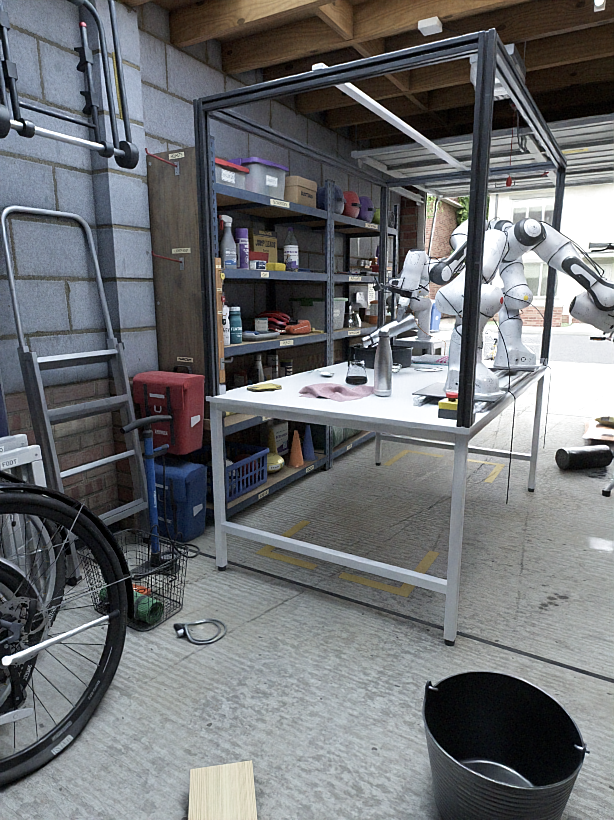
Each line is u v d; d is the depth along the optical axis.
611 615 1.975
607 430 4.159
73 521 1.567
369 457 3.862
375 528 2.704
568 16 2.501
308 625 1.919
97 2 2.168
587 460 3.547
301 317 3.967
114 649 1.587
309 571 2.290
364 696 1.582
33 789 1.289
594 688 1.612
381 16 2.535
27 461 1.893
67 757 1.377
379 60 1.560
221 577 2.243
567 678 1.654
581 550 2.470
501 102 3.768
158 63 2.593
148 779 1.314
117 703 1.557
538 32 2.571
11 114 2.027
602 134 3.450
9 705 1.369
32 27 2.060
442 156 2.728
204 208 1.973
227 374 3.297
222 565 2.281
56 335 2.283
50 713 1.521
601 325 2.093
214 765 1.353
